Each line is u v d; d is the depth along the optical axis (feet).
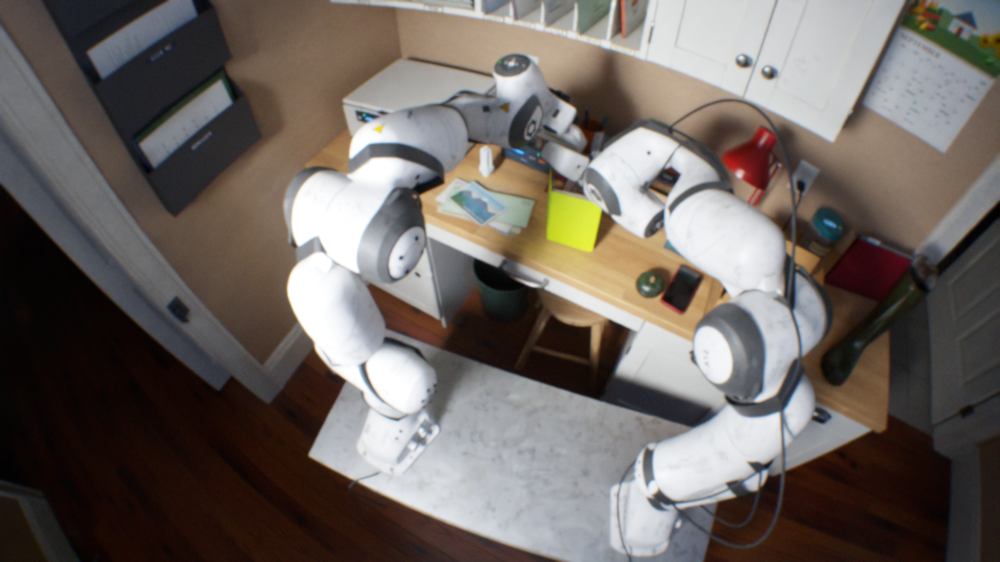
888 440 4.886
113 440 4.837
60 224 2.549
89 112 2.004
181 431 5.083
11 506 3.266
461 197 4.056
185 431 5.090
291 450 5.096
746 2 2.016
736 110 3.499
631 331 5.495
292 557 4.287
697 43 2.446
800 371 1.439
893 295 2.534
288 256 4.866
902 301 2.429
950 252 7.247
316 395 5.556
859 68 1.854
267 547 4.319
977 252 4.952
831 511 4.416
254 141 3.469
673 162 2.204
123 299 3.512
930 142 2.406
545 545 2.907
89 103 1.973
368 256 1.606
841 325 3.328
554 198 3.403
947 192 2.560
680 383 4.111
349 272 1.830
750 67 2.335
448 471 3.240
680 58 2.581
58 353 5.596
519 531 2.973
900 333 5.992
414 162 1.713
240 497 4.655
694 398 4.183
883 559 3.846
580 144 3.028
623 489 3.083
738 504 4.664
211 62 2.644
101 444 4.763
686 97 3.702
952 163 2.370
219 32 2.559
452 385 3.655
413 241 1.677
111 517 4.144
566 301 4.698
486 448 3.352
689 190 1.769
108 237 2.529
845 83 1.986
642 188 2.349
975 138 2.088
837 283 3.525
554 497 3.124
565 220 3.561
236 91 3.144
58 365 5.454
